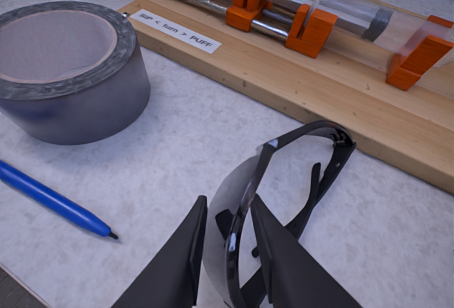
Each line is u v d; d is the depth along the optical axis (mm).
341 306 51
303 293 55
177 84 206
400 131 176
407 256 144
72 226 136
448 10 338
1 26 151
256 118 193
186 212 146
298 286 58
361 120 179
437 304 131
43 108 128
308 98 186
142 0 243
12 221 134
